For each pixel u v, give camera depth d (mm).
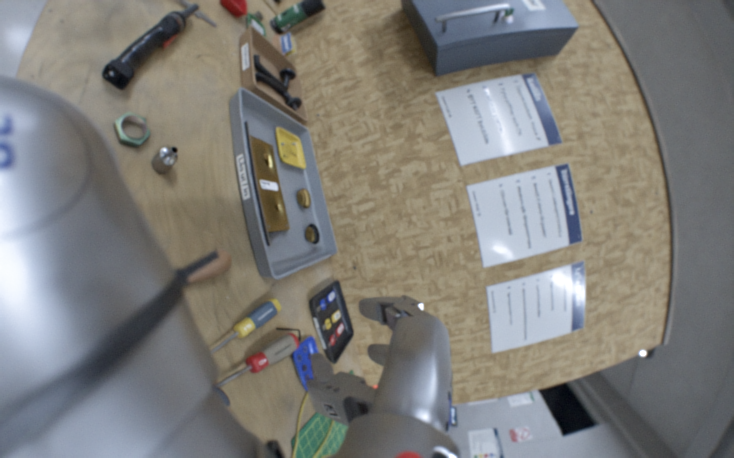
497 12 265
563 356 427
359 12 477
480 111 435
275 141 449
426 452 55
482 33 306
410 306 169
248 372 255
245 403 229
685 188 508
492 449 1267
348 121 534
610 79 298
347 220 567
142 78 160
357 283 580
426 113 476
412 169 504
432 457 71
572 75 339
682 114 402
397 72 479
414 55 459
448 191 486
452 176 479
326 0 498
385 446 57
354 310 593
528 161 418
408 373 96
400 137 502
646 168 300
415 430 64
